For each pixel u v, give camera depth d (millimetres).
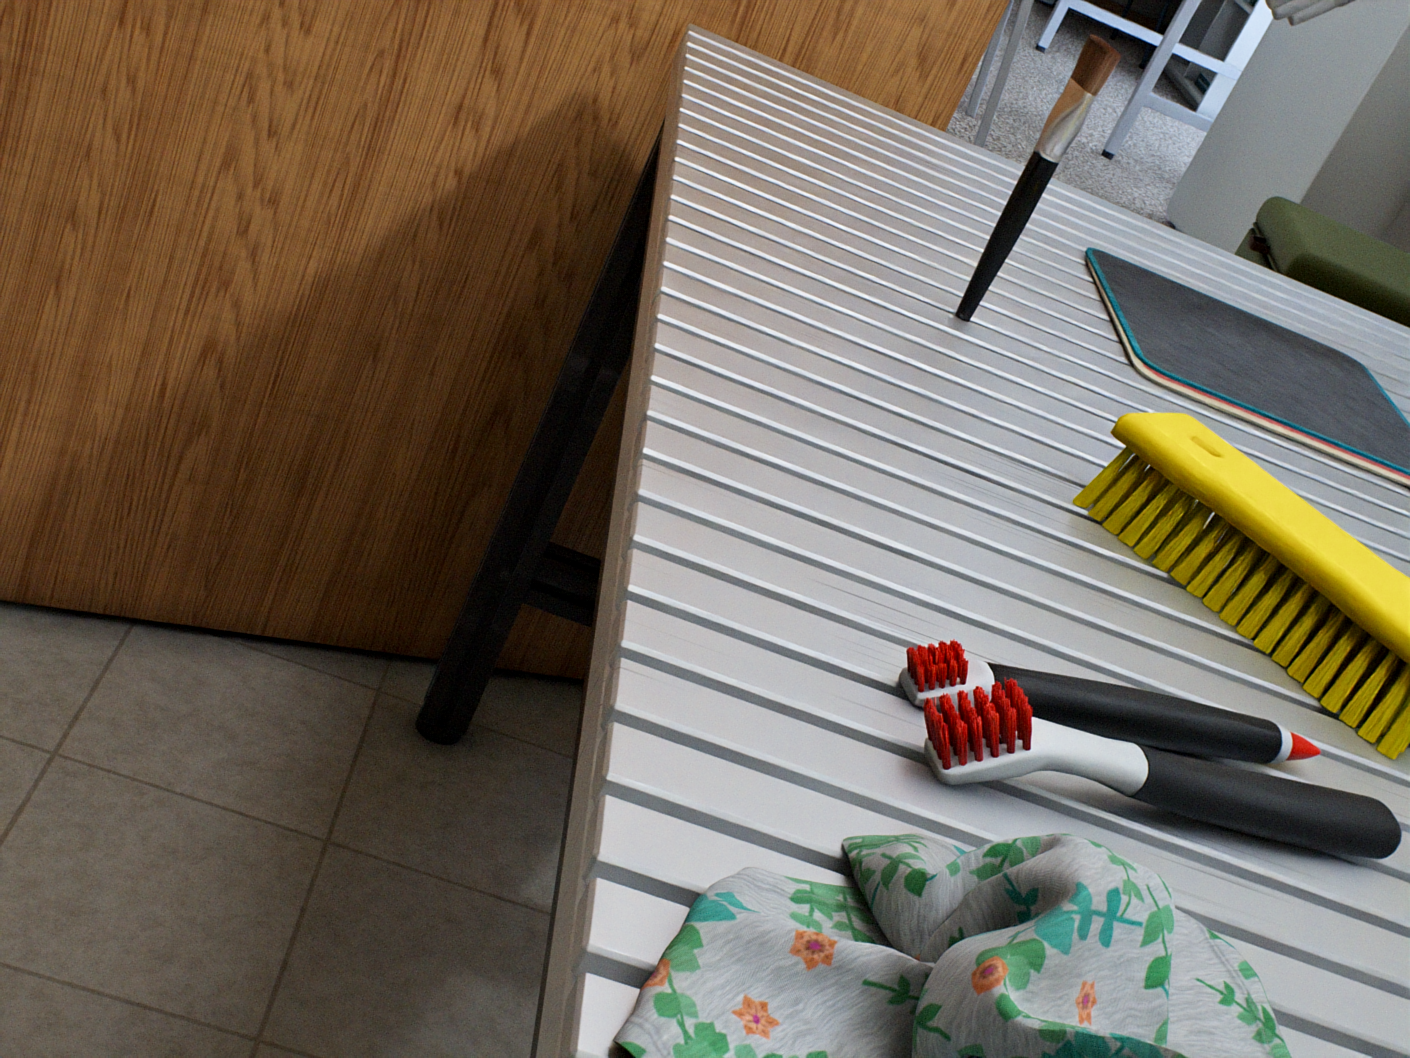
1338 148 4329
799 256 1014
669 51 1469
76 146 1369
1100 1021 475
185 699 1578
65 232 1404
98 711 1521
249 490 1586
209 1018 1295
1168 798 622
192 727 1551
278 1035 1306
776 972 463
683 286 897
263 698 1622
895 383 907
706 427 763
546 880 1567
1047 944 451
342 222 1468
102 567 1586
